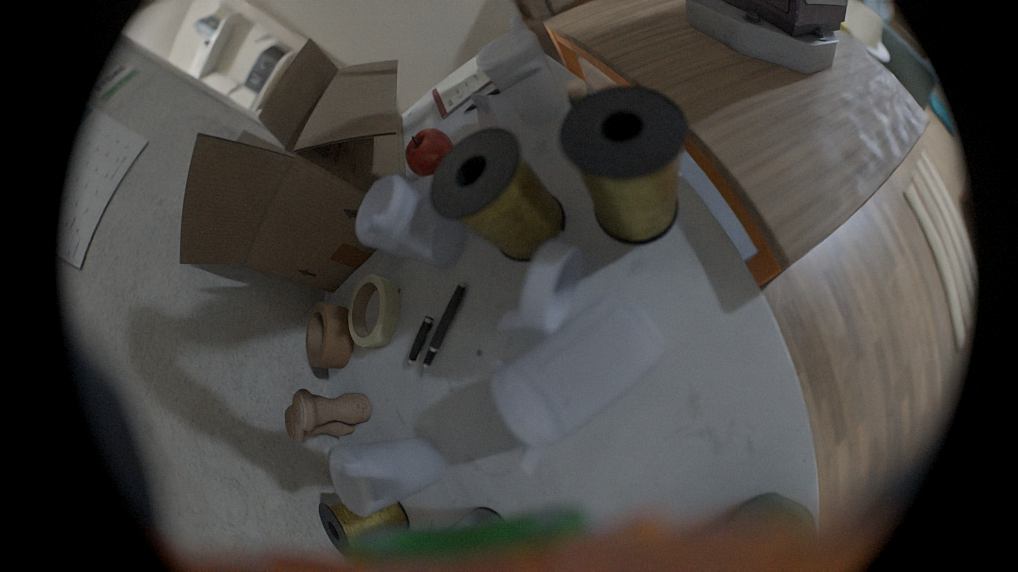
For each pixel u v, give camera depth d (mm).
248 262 274
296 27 613
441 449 240
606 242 225
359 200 296
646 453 159
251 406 231
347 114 249
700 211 191
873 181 73
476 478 213
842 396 355
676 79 201
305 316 411
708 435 140
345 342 346
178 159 181
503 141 175
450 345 271
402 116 520
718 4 145
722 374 151
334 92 281
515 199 179
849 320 415
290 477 220
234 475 139
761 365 136
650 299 195
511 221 192
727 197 184
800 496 70
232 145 132
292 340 362
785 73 134
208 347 201
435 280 307
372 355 331
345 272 400
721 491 116
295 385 326
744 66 163
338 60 905
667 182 139
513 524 53
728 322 159
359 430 309
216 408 172
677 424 156
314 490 240
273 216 245
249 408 226
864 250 404
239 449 172
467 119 380
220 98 269
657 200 152
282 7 455
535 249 239
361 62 954
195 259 179
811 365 480
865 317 364
